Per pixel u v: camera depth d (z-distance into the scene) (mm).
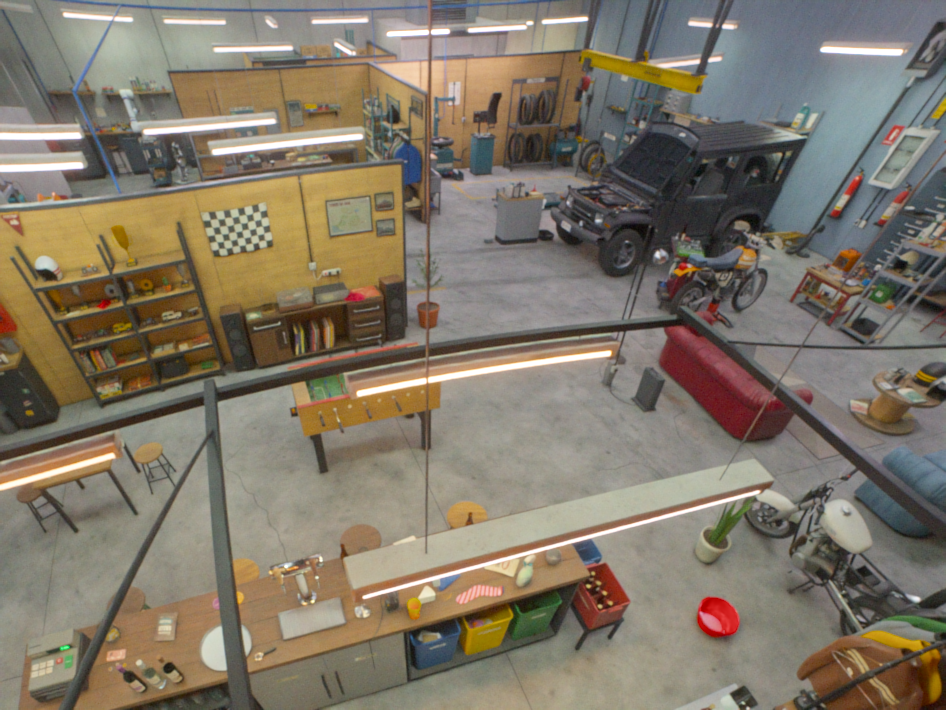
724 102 10158
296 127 10582
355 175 5137
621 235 7533
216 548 1238
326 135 4153
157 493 5119
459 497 5023
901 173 7767
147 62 11540
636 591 4394
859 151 8282
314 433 4728
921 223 7422
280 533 4776
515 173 12079
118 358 5850
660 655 4037
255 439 5570
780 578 4474
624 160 7869
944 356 6874
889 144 7938
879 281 8029
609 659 4024
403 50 10908
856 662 2375
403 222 5731
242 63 11991
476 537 1414
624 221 7329
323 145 10793
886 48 7157
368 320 6278
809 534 4094
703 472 1578
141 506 5017
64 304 5197
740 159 7178
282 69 9765
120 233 4681
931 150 7548
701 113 10678
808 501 3909
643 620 4226
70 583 4466
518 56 10770
